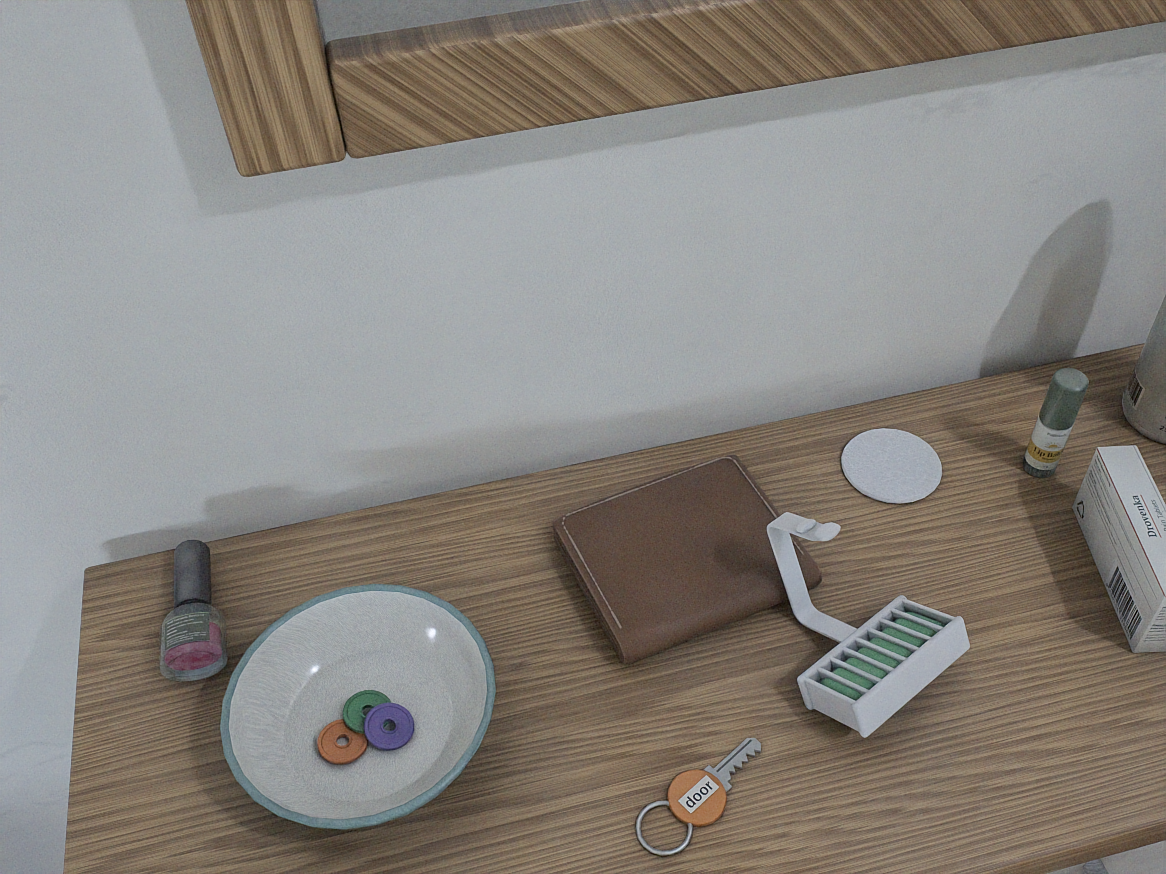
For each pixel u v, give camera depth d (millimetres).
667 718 537
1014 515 611
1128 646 553
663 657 560
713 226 575
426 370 596
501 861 493
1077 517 606
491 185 526
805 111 539
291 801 495
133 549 637
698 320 618
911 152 572
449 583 596
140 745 538
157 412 572
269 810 513
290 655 547
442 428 629
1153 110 592
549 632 572
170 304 529
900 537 604
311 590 596
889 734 526
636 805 508
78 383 548
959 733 525
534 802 511
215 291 530
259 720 525
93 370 545
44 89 445
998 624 565
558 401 636
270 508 640
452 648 546
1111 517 564
